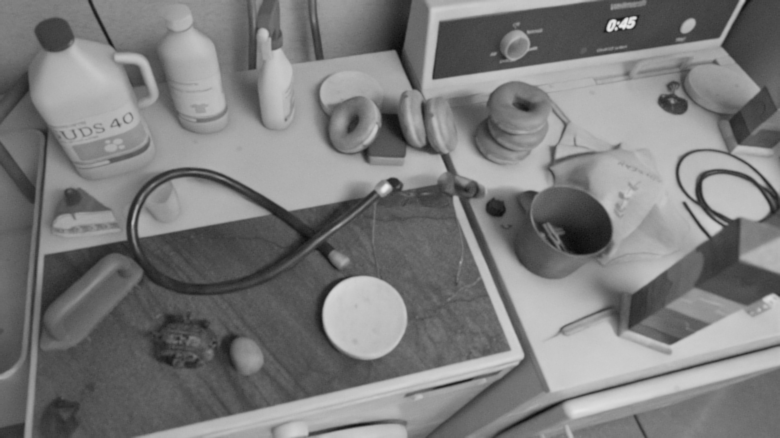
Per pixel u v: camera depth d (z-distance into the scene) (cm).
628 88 103.0
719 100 99.9
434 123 85.6
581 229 81.0
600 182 81.8
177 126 94.6
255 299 77.0
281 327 74.8
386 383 71.2
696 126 98.1
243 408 68.7
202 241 81.9
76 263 79.2
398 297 75.5
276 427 72.8
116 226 81.2
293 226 82.7
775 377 164.5
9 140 101.4
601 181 81.8
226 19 103.8
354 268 80.1
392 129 91.4
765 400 160.5
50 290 76.8
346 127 91.3
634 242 82.2
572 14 96.3
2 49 97.9
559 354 73.9
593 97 101.4
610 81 104.7
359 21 111.8
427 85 100.4
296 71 102.9
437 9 90.1
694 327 67.5
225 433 69.7
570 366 73.1
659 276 70.8
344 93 98.4
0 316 112.3
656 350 74.3
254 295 77.3
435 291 78.4
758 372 95.4
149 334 70.8
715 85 102.5
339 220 79.8
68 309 67.0
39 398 68.6
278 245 81.9
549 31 97.7
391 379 71.5
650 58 102.3
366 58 105.4
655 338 73.2
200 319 75.1
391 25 114.7
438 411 102.2
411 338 74.4
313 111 97.4
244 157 91.2
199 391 69.7
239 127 94.8
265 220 84.2
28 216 120.3
